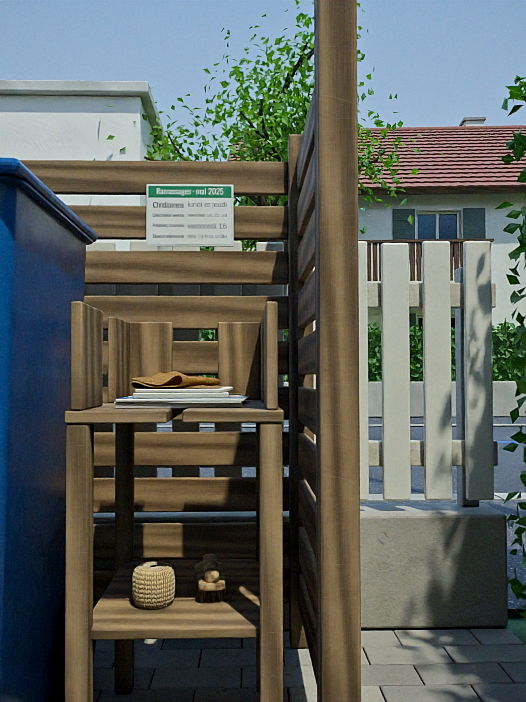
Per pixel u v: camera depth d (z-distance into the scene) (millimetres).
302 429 1614
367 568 1724
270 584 1008
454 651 1585
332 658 951
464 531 1734
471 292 1788
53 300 1208
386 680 1436
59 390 1274
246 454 1638
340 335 965
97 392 1113
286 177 1660
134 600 1109
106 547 1622
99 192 1646
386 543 1727
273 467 1013
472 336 1785
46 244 1151
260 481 1013
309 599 1416
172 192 1646
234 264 1650
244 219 1654
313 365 1241
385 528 1728
